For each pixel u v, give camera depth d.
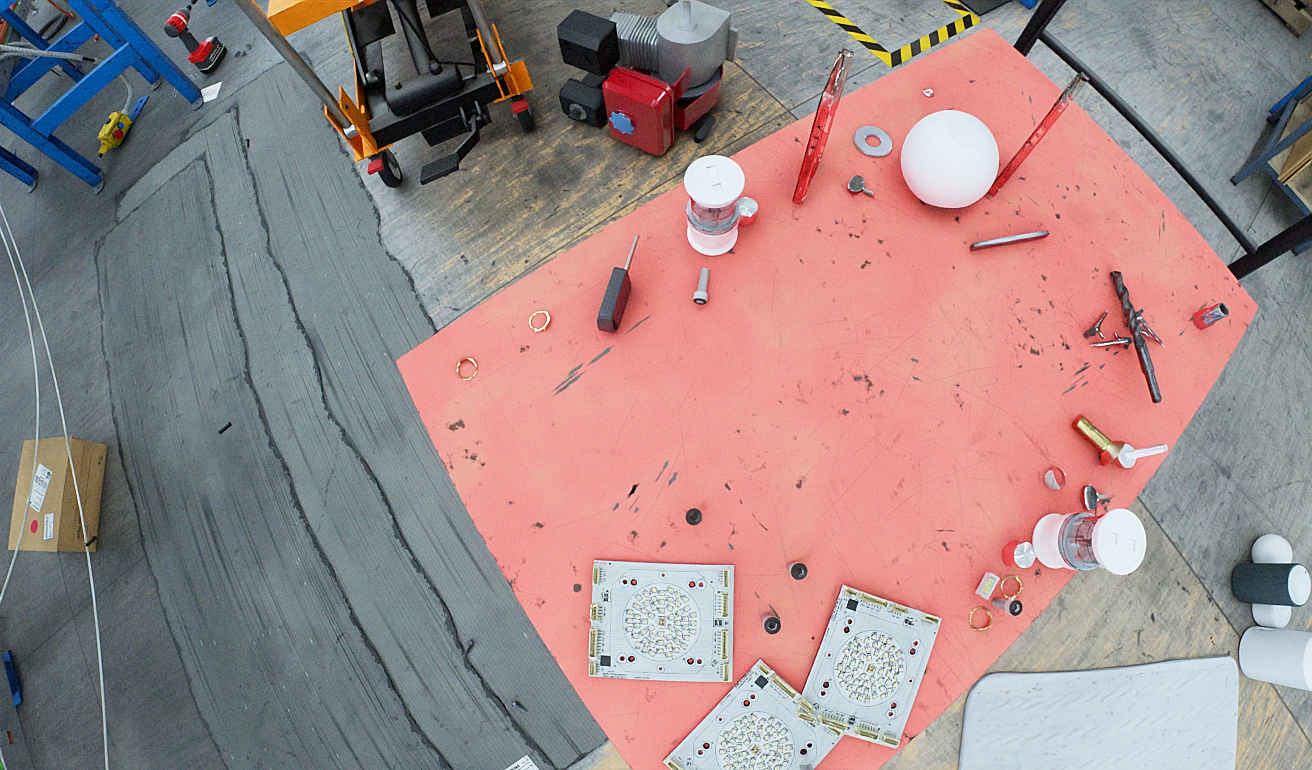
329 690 0.812
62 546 0.761
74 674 0.733
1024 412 0.447
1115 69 1.553
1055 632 0.917
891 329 0.472
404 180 1.255
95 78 1.053
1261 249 0.530
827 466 0.425
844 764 0.338
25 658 0.718
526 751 0.808
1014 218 0.524
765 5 1.538
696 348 0.458
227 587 0.863
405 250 1.180
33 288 1.094
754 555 0.398
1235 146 1.471
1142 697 0.849
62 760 0.647
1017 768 0.806
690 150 1.308
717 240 0.463
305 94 1.369
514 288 0.473
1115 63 1.566
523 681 0.860
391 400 1.044
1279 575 0.819
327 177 1.252
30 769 0.408
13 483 0.875
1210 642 0.894
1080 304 0.490
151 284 1.112
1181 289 0.504
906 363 0.460
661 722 0.348
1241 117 1.538
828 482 0.421
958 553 0.401
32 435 0.931
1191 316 0.492
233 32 1.507
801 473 0.423
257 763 0.735
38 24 1.656
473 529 0.960
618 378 0.446
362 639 0.856
